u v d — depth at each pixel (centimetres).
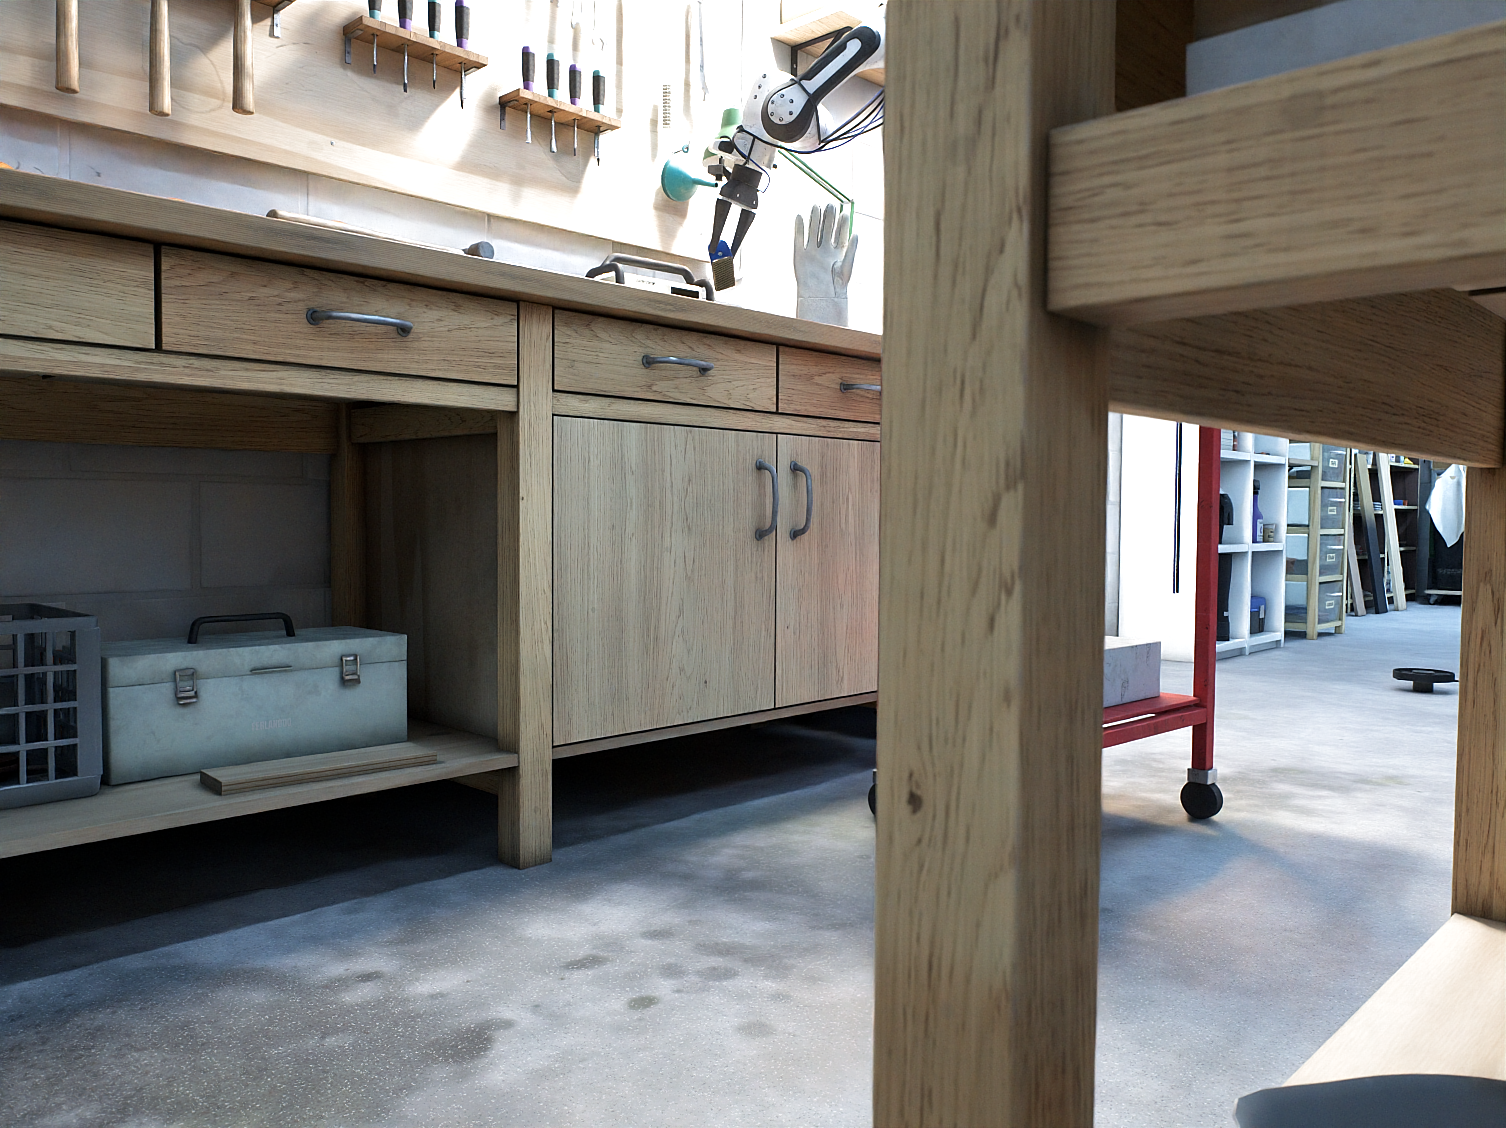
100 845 185.1
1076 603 40.2
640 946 144.0
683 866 176.9
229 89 197.1
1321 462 511.2
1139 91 49.0
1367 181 31.0
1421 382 82.2
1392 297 76.5
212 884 166.3
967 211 38.7
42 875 169.5
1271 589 484.4
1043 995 39.5
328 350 149.9
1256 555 488.4
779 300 305.1
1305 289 33.6
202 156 198.3
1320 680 384.4
